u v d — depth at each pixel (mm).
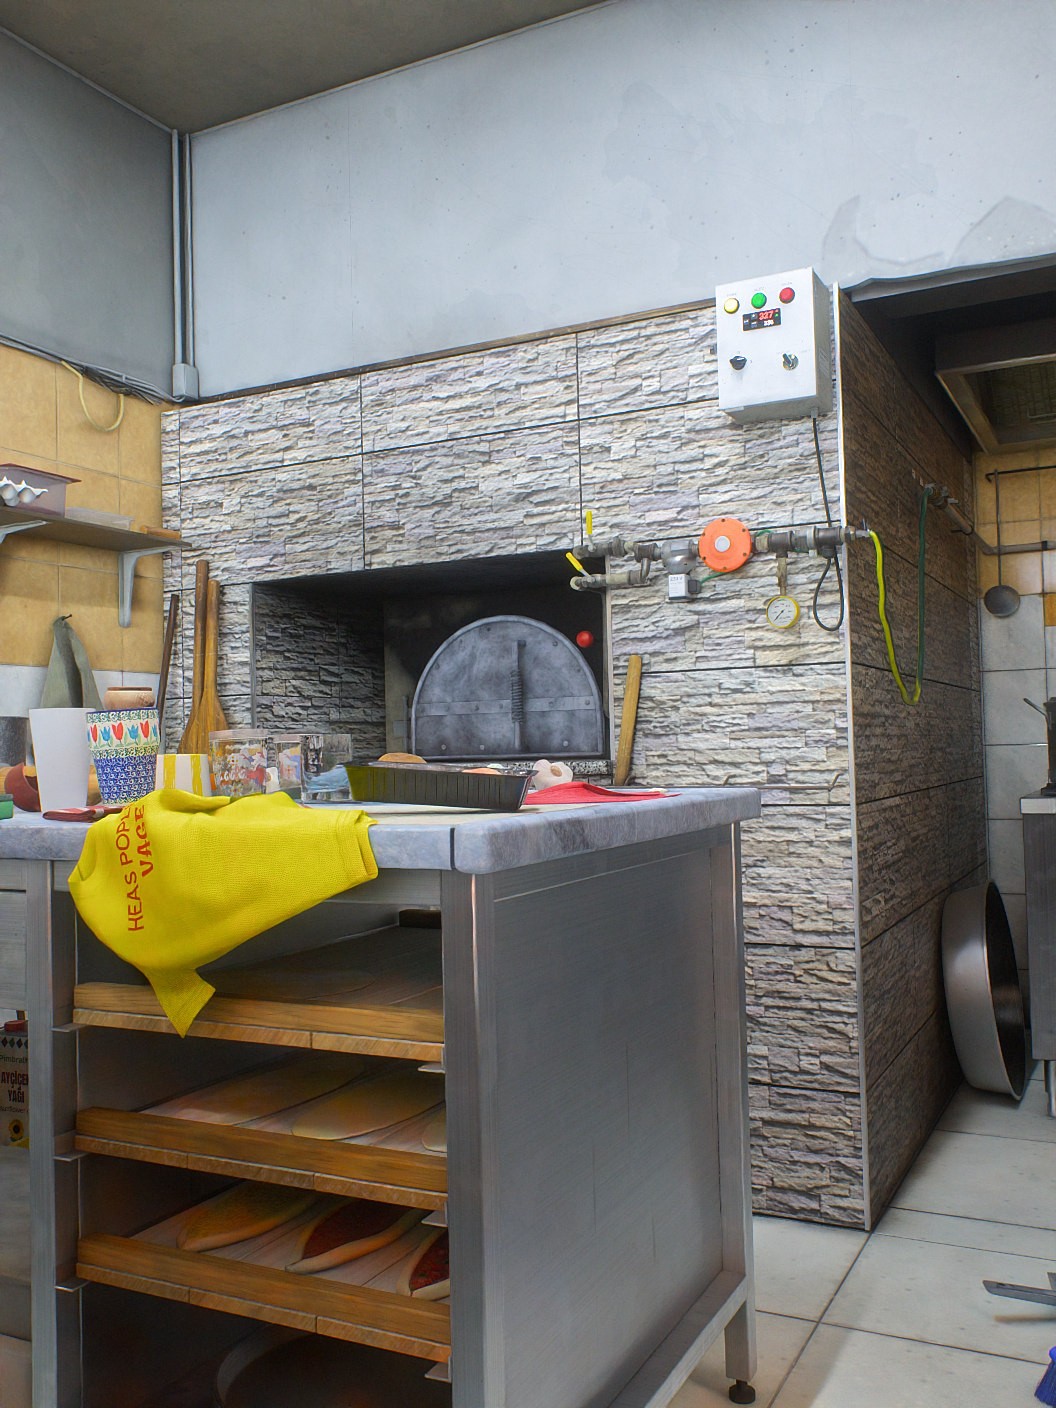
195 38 3136
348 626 3676
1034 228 2578
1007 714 4408
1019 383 4118
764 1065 2690
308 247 3424
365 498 3189
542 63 3107
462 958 1224
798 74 2811
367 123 3343
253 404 3360
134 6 2997
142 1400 1581
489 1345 1211
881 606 2606
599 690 3478
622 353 2874
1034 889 3325
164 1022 1431
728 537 2641
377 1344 1291
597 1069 1554
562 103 3079
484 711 3623
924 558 3172
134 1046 1592
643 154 2979
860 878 2637
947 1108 3439
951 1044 3597
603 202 3024
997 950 3833
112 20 3051
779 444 2702
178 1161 1417
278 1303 1350
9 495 2693
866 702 2751
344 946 1932
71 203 3254
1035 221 2578
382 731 3789
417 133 3270
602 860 1508
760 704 2710
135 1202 1583
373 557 3174
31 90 3150
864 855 2679
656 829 1575
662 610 2817
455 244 3211
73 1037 1505
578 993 1514
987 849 4429
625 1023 1638
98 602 3282
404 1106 1560
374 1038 1301
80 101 3295
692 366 2796
